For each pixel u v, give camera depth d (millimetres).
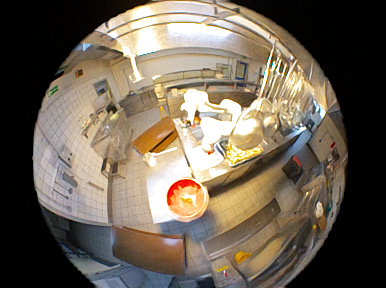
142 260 681
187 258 999
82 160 1019
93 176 1251
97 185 1297
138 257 701
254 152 886
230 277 361
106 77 1727
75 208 551
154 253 773
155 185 921
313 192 697
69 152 659
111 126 1645
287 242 335
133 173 1960
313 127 2351
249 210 1377
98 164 1497
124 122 2292
